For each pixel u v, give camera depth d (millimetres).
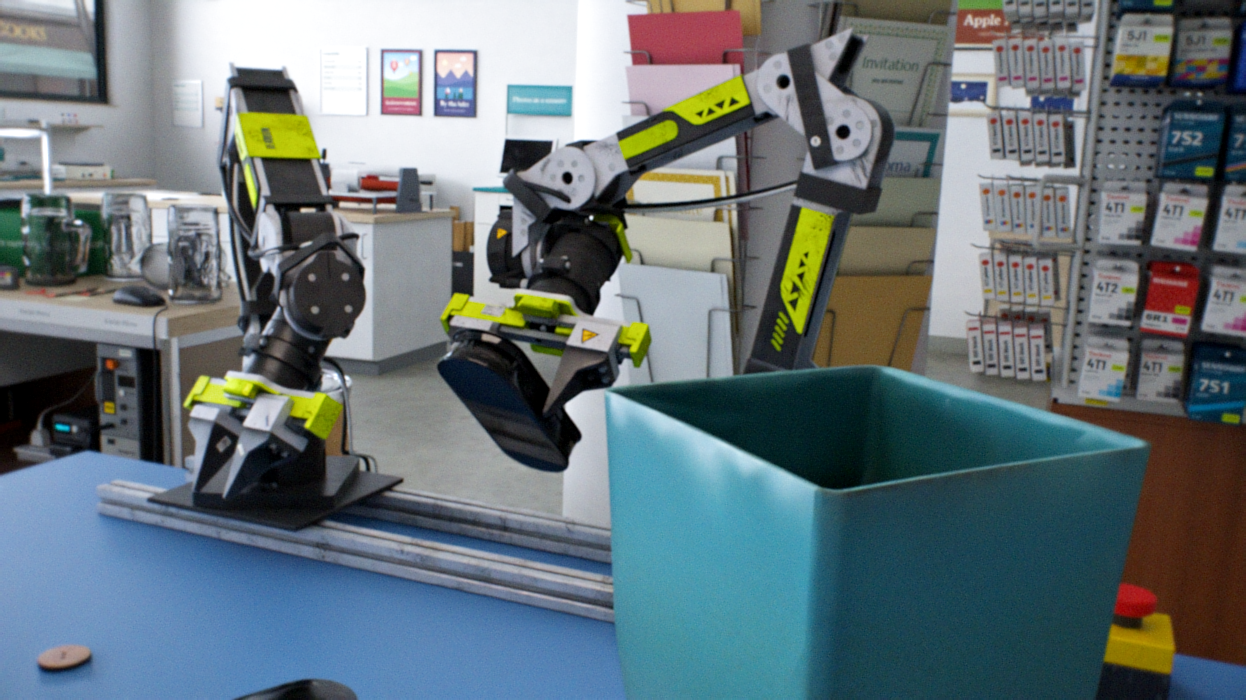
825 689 464
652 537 574
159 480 1317
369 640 923
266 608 976
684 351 2340
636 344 927
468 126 8656
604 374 929
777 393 664
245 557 1091
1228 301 1964
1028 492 495
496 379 871
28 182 7877
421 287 6492
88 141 9069
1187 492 2201
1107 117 2171
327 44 8988
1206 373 1994
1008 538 495
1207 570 2210
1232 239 1953
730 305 2261
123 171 9443
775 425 668
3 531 1134
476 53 8526
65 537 1124
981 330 2361
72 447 2302
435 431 5057
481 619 972
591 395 2634
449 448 4790
